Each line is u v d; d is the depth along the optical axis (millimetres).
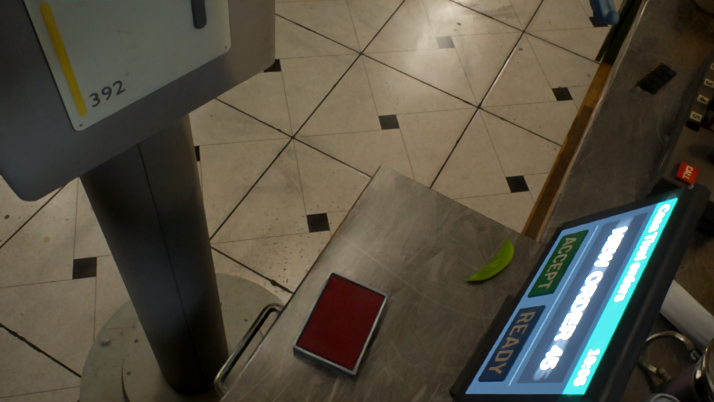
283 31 2302
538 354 531
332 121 2085
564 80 2291
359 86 2184
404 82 2214
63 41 525
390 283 744
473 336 716
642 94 959
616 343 471
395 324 715
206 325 1184
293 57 2233
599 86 2134
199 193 916
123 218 838
